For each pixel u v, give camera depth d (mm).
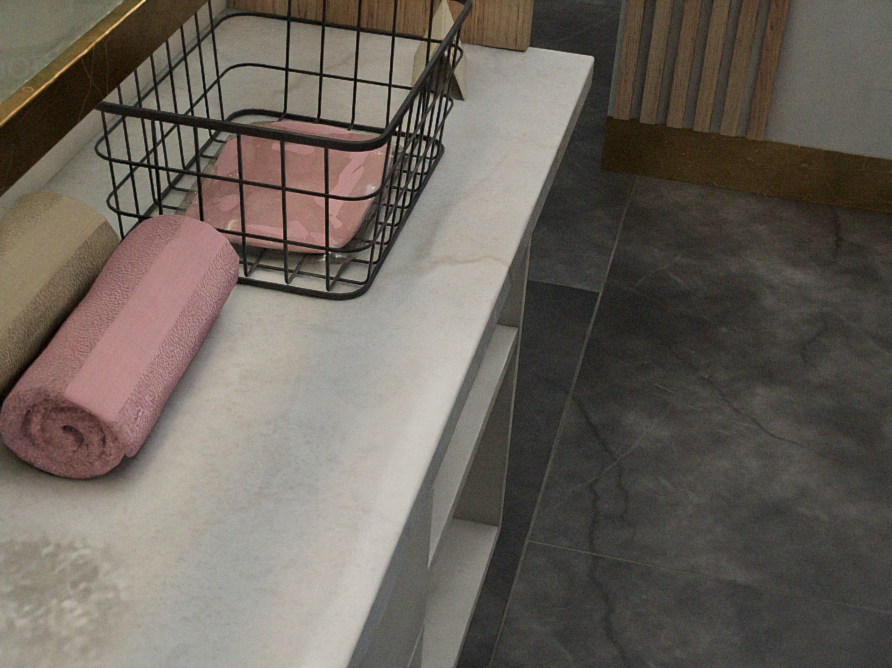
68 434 821
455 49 1129
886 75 2480
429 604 1558
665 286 2354
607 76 3024
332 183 1105
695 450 2005
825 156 2572
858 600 1779
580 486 1927
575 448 1993
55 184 1116
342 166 1126
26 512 810
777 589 1788
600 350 2192
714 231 2512
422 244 1075
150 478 840
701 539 1854
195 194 1116
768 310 2313
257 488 838
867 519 1906
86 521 806
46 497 821
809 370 2181
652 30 2513
